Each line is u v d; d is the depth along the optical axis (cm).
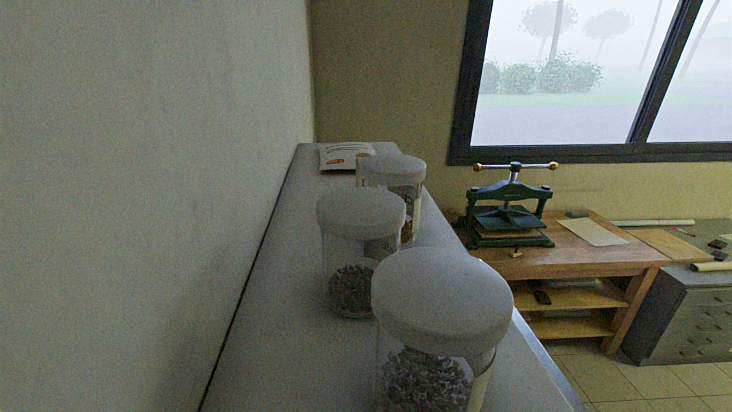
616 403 173.8
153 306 19.0
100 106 15.1
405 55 173.5
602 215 226.0
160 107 20.3
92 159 14.5
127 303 16.6
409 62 175.1
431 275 20.8
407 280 20.3
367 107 184.3
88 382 13.9
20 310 11.1
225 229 31.4
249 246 39.8
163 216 20.3
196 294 24.7
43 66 12.2
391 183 38.4
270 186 53.3
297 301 34.6
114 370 15.6
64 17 13.2
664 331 177.6
